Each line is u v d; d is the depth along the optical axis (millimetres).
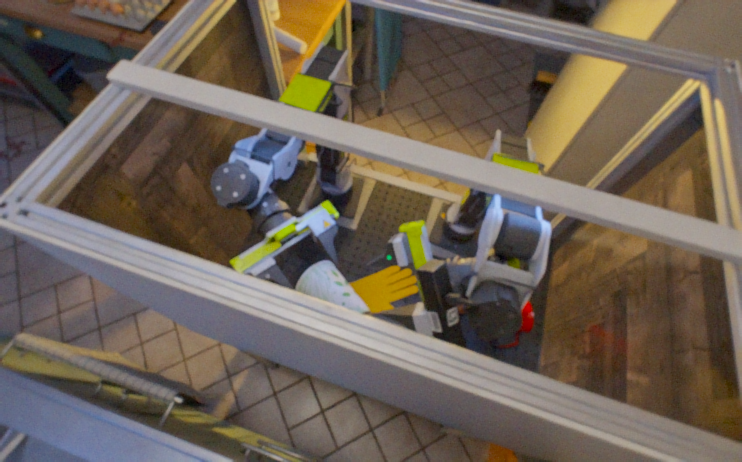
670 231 404
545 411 333
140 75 492
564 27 598
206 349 1653
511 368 348
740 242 400
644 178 710
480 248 464
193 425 1127
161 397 836
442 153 446
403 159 440
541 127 1841
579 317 791
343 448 1489
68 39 1428
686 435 326
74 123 471
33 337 898
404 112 2356
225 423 1365
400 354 351
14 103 2294
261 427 1515
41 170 437
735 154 480
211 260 898
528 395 338
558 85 1764
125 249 400
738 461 324
